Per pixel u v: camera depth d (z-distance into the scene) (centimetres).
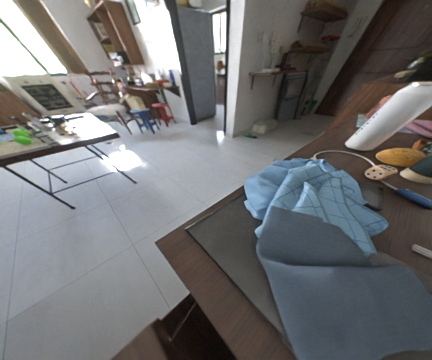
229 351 19.2
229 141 200.4
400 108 25.5
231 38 121.2
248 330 11.7
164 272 73.6
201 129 243.6
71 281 71.8
